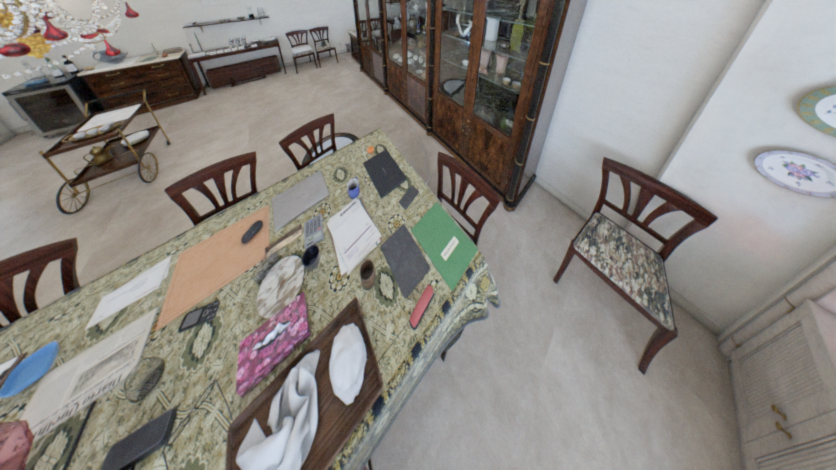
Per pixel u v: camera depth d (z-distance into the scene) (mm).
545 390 1096
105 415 696
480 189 1330
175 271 1029
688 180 1217
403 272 1015
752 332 1085
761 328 1057
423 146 2631
